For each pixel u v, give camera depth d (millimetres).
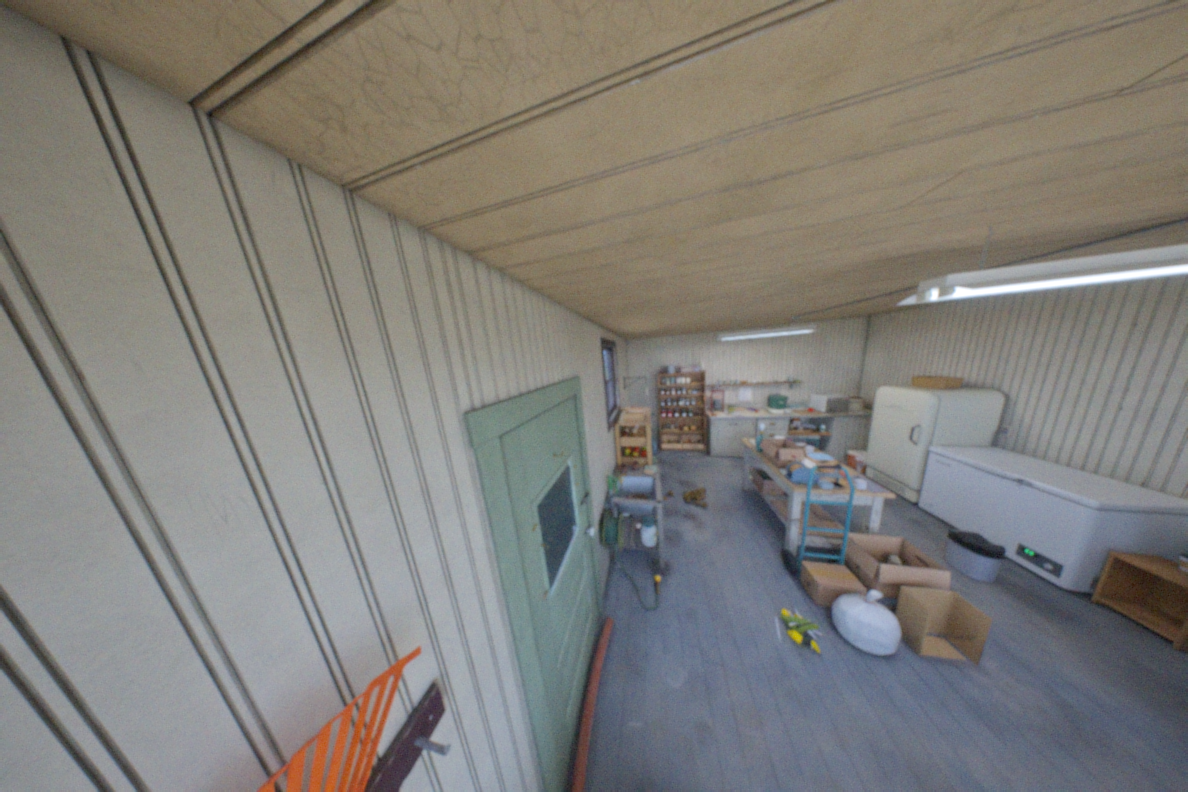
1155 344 1713
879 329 3767
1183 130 426
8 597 183
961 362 2788
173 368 249
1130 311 1797
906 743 1193
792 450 2412
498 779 703
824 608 1819
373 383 427
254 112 276
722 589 2027
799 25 240
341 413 382
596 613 1839
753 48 255
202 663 258
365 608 402
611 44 242
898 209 619
